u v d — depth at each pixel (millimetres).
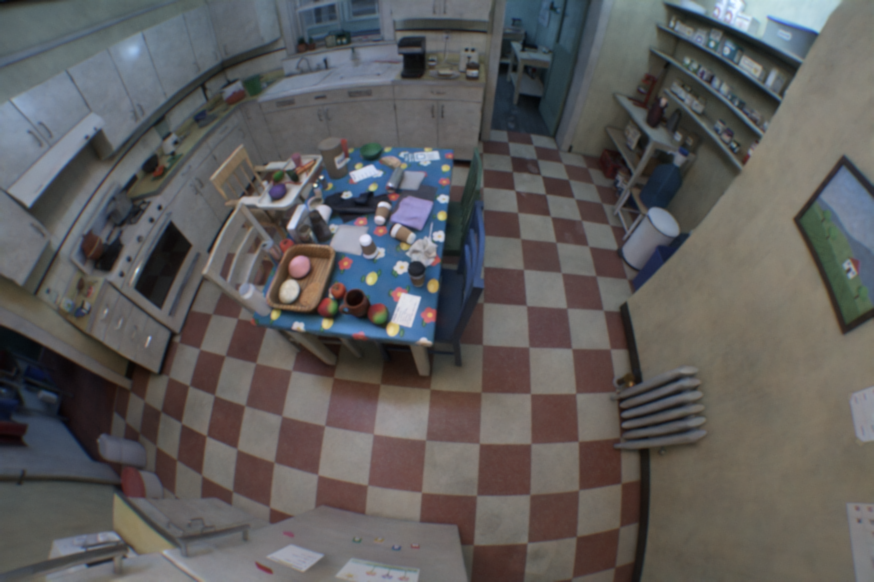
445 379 1660
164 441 1204
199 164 1677
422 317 1029
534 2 3468
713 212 1027
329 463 1360
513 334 1825
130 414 1212
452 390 1628
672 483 1033
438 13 1593
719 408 882
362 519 1098
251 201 1346
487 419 1544
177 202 1524
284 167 1488
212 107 1941
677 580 598
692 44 1313
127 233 1108
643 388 1279
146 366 1255
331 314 965
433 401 1589
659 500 1077
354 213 1268
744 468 604
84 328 682
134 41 544
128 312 1111
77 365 1210
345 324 1001
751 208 768
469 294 947
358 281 1096
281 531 686
